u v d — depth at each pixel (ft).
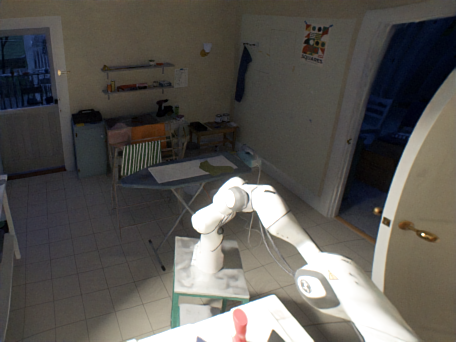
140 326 6.738
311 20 9.781
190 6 13.045
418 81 21.262
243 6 13.277
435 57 20.742
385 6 7.801
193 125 14.419
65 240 9.620
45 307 7.265
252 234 9.501
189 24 13.295
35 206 11.380
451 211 5.750
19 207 11.337
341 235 9.224
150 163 8.904
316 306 2.713
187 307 6.115
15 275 8.240
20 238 9.722
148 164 8.854
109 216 10.701
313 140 10.356
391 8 7.660
